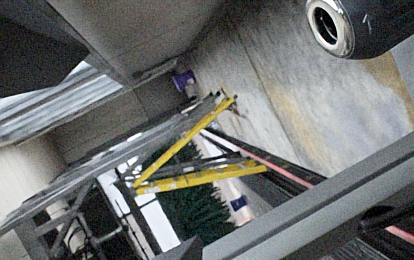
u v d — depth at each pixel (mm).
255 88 4046
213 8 3301
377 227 1178
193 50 6364
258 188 7071
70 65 66
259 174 5671
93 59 2752
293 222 1243
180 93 10617
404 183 1192
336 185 1309
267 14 2814
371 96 2058
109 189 10441
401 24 155
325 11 174
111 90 7540
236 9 3393
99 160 6661
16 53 53
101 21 1864
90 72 3600
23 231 5391
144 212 10612
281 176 4749
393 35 157
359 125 2337
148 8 2090
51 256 5521
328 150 2995
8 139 6171
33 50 55
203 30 4357
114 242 7004
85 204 6899
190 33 4294
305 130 3257
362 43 158
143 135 7409
